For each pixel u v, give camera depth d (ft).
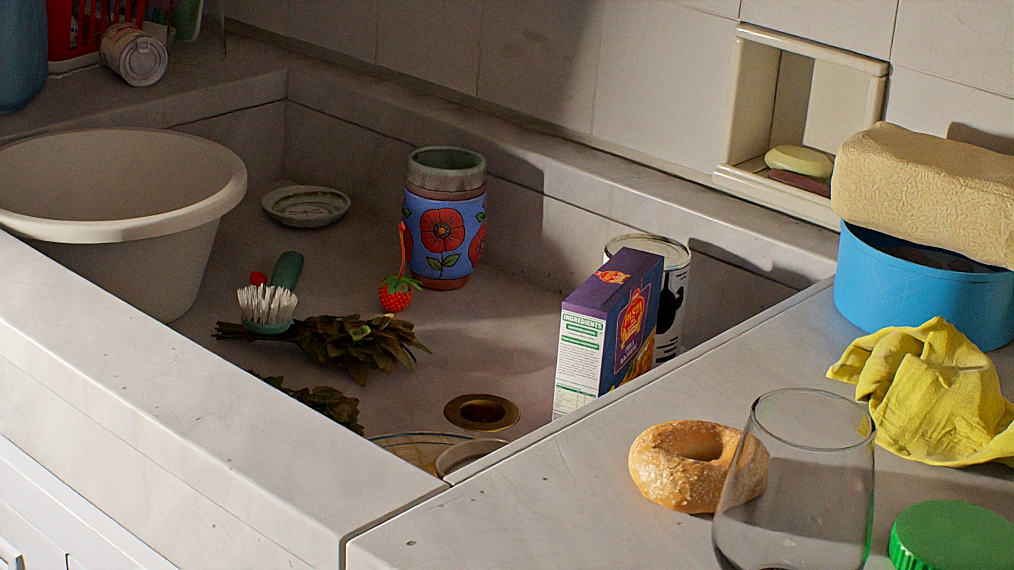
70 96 4.880
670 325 4.110
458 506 2.760
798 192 4.154
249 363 4.122
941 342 3.258
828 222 4.113
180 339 3.307
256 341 4.249
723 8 4.217
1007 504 2.880
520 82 4.826
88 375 3.120
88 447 3.508
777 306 3.711
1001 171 3.466
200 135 5.096
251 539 3.114
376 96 5.038
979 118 3.770
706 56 4.306
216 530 3.203
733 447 2.864
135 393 3.063
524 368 4.216
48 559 3.682
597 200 4.483
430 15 5.015
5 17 4.503
